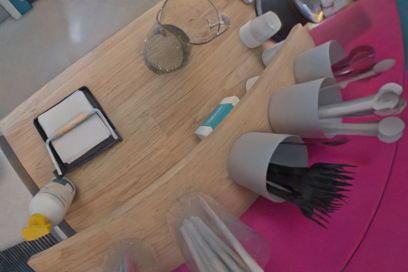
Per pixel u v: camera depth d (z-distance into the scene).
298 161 0.166
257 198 0.216
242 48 0.488
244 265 0.091
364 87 0.150
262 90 0.258
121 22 1.489
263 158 0.165
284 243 0.111
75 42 1.448
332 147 0.157
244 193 0.219
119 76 0.468
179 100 0.453
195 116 0.443
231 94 0.456
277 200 0.144
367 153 0.089
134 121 0.442
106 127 0.418
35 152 0.422
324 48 0.197
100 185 0.404
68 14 1.509
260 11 0.501
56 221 0.269
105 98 0.455
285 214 0.147
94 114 0.422
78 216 0.383
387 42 0.120
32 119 0.442
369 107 0.084
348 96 0.181
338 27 0.328
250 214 0.198
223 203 0.217
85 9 1.519
